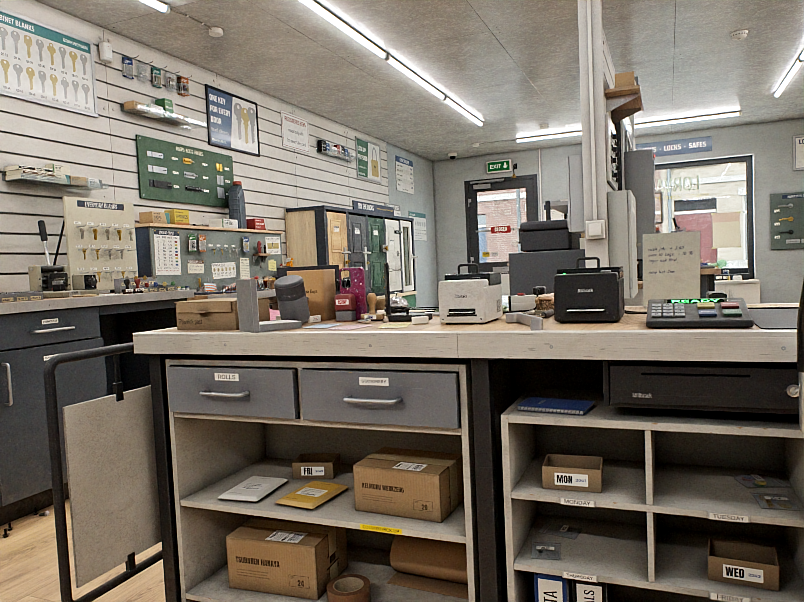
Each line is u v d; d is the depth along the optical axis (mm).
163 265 3801
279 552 1710
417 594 1691
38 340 2616
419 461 1600
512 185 8405
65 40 3421
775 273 7285
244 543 1745
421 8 3592
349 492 1743
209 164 4467
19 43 3176
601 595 1340
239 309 1625
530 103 5854
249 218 4911
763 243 7311
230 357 1695
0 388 2464
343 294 1782
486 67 4723
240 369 1609
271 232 4829
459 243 8732
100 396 2895
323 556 1719
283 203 5352
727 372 1187
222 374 1631
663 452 1520
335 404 1508
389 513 1565
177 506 1745
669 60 4758
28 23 3224
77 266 3198
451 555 1716
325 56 4319
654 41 4322
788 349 1120
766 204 7272
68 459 1557
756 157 7279
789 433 1159
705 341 1171
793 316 1341
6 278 3096
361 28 3848
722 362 1202
